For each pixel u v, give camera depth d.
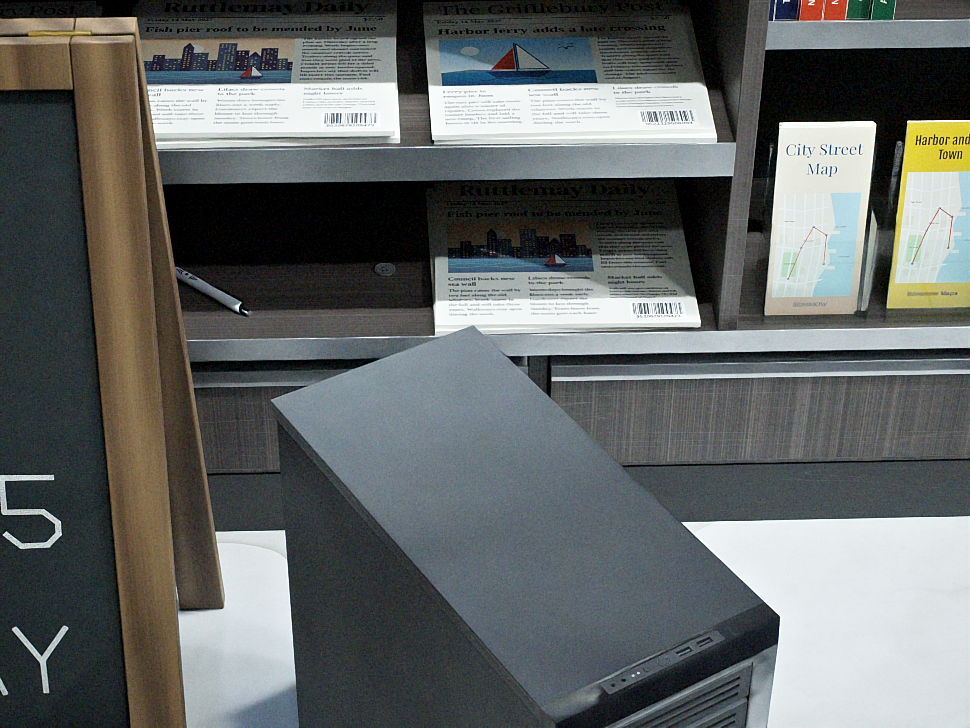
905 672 2.245
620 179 2.483
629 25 2.267
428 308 2.269
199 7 2.281
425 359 1.888
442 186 2.446
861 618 2.312
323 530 1.831
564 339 2.224
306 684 2.021
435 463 1.770
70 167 1.678
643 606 1.632
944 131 2.168
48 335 1.739
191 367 2.265
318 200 2.442
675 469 2.386
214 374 2.250
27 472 1.793
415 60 2.225
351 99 2.122
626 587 1.649
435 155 2.079
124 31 1.652
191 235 2.380
